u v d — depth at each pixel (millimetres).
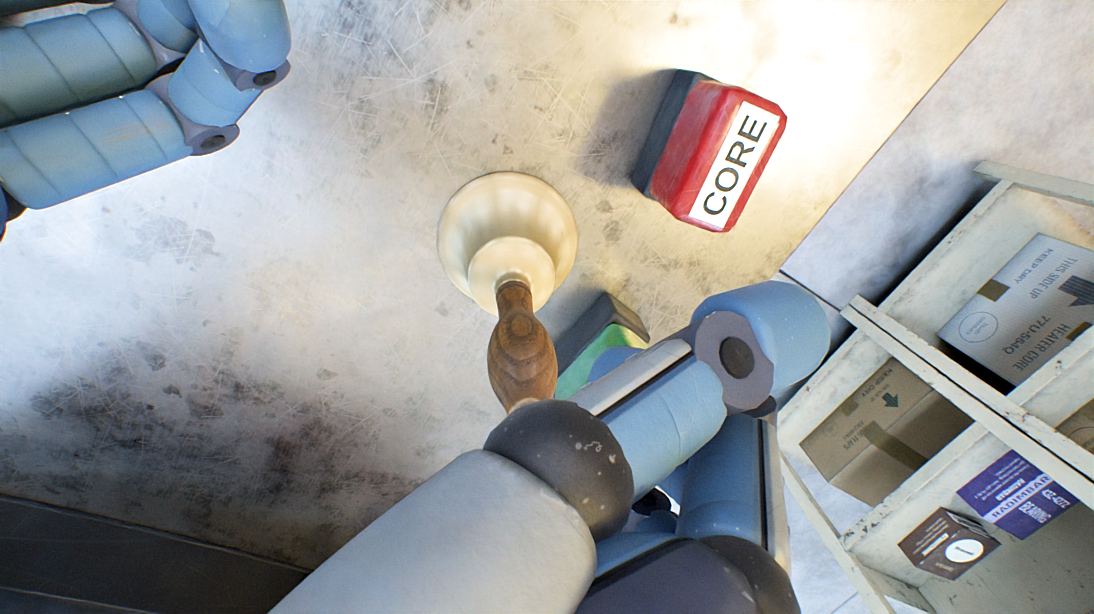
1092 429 1047
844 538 1237
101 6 229
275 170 268
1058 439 980
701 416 65
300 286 300
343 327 315
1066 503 1112
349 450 361
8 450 328
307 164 269
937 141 1312
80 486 348
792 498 1912
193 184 267
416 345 328
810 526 2006
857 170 307
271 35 92
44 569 324
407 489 385
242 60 96
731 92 208
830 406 1545
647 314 337
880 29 271
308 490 374
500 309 220
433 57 252
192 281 291
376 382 337
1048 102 1300
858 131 296
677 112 252
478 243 255
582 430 56
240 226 279
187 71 103
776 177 303
